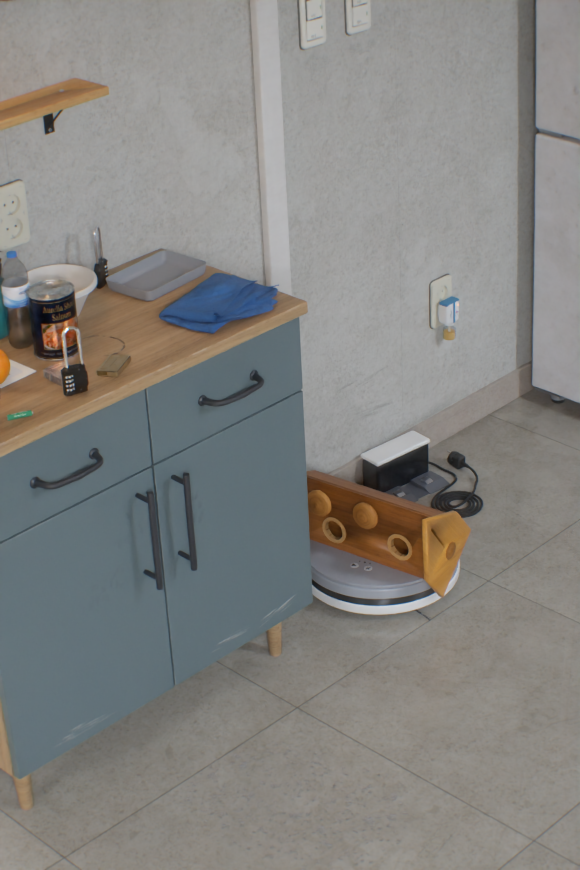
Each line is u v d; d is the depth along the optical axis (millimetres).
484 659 3526
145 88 3289
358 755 3274
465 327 4282
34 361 3015
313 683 3483
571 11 3927
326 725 3361
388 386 4131
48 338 2990
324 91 3651
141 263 3330
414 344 4153
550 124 4104
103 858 3046
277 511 3330
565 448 4280
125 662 3151
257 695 3456
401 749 3284
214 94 3424
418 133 3918
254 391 3108
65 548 2950
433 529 3535
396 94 3821
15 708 2981
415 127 3904
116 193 3321
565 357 4356
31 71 3079
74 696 3080
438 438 4325
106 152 3270
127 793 3204
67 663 3041
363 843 3054
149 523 3082
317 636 3627
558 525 3966
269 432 3241
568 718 3339
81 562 2988
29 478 2840
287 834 3085
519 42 4084
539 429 4372
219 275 3272
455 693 3430
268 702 3434
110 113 3246
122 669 3151
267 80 3487
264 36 3441
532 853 3005
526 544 3902
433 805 3135
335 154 3739
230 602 3314
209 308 3135
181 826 3116
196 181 3465
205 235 3532
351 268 3897
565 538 3916
